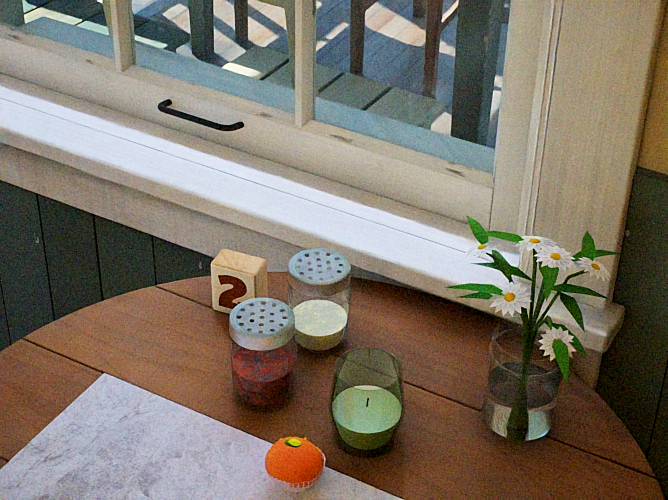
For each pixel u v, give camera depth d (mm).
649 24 1084
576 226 1226
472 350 1275
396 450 1160
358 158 1411
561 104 1166
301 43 1374
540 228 1248
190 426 1180
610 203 1194
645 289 1247
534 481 1132
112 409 1196
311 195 1415
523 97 1266
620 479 1136
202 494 1112
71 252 1666
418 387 1232
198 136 1517
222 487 1119
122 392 1215
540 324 1100
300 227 1365
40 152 1510
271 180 1438
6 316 1814
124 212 1546
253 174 1448
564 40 1132
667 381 1290
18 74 1620
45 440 1162
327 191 1422
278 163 1468
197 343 1276
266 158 1480
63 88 1592
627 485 1130
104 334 1285
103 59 1546
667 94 1131
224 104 1474
